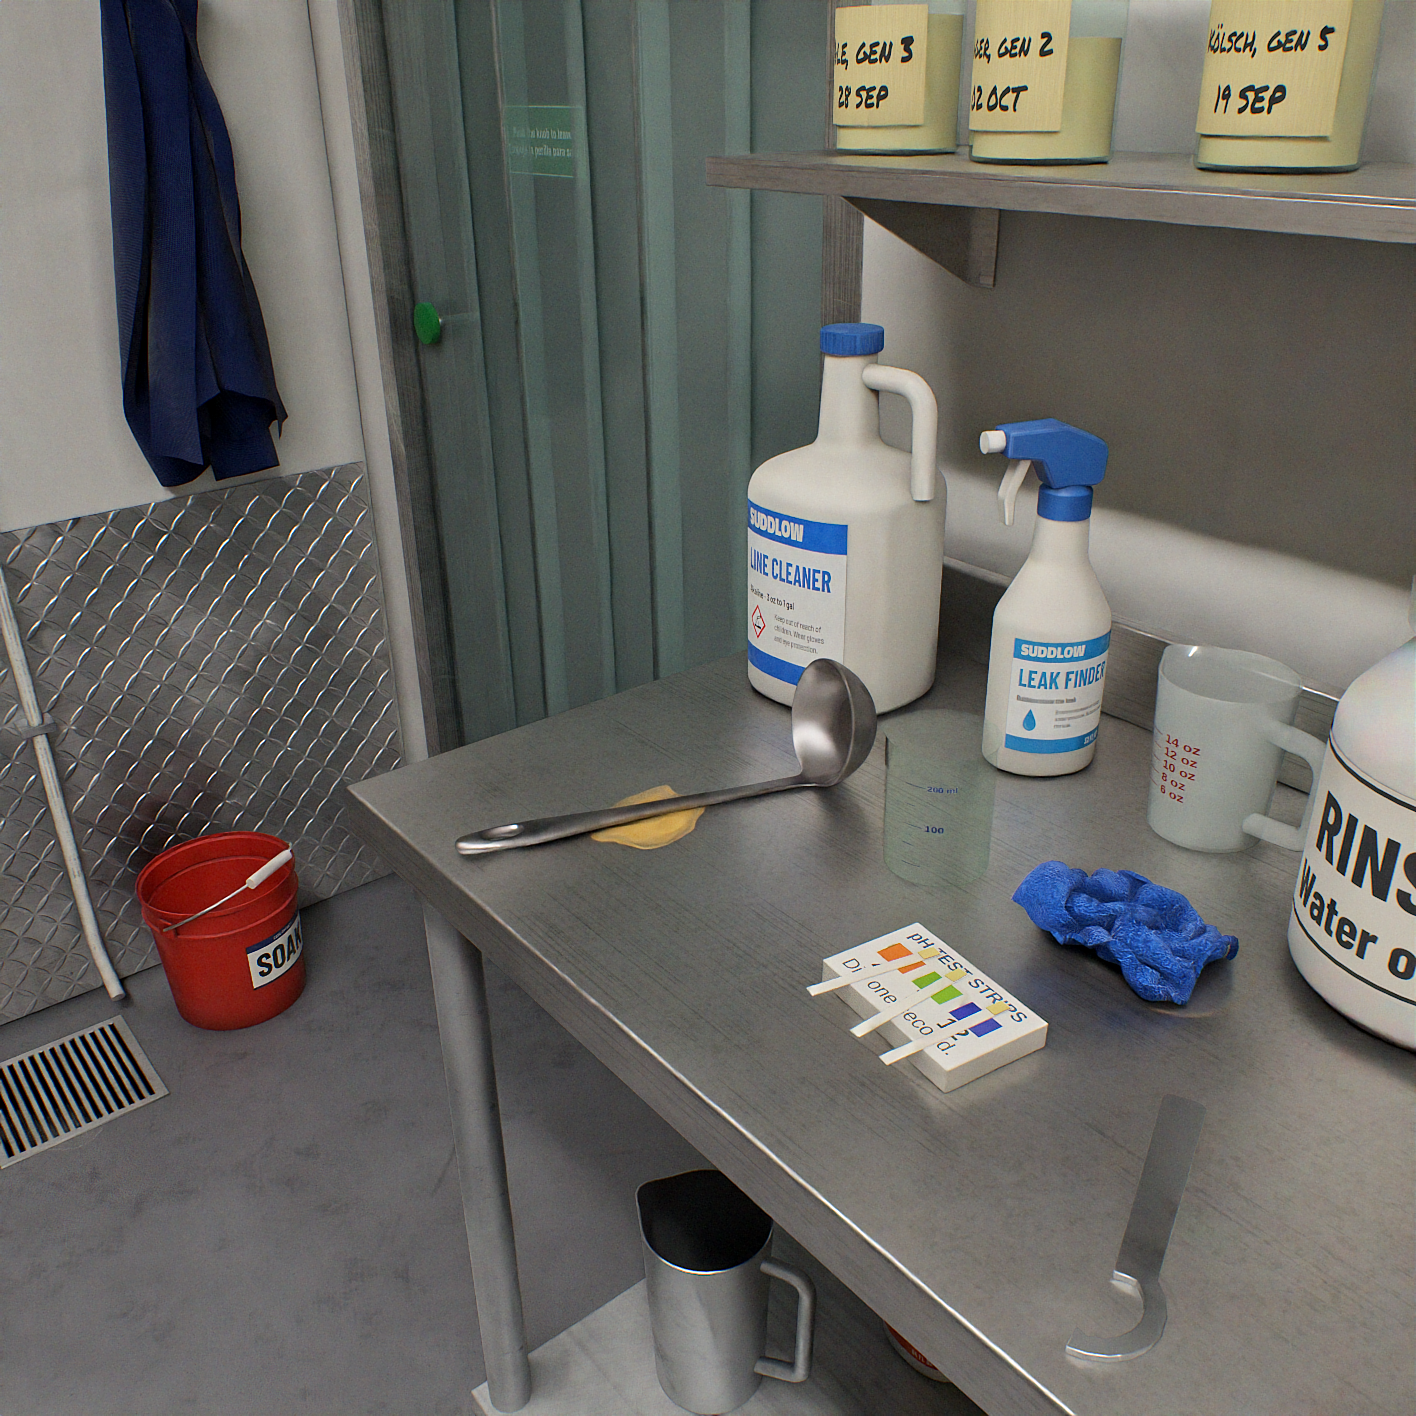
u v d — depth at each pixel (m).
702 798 0.935
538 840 0.887
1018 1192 0.613
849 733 0.966
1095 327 1.024
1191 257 0.945
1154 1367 0.528
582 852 0.888
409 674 2.312
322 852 2.391
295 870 2.367
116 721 2.068
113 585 1.994
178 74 1.690
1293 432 0.923
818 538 0.995
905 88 0.916
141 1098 1.962
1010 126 0.817
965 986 0.726
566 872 0.866
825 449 1.021
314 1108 1.938
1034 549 0.922
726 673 1.148
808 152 0.999
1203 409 0.972
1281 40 0.705
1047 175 0.750
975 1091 0.674
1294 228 0.645
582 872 0.866
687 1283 1.158
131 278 1.744
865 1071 0.689
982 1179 0.621
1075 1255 0.580
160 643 2.070
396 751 2.418
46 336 1.824
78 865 2.066
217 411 1.941
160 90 1.680
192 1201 1.779
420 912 2.391
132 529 1.984
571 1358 1.305
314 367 2.081
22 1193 1.795
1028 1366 0.530
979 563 1.190
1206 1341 0.539
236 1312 1.617
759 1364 1.241
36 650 1.954
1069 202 0.740
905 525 0.999
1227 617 1.007
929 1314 0.567
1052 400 1.076
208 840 2.187
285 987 2.128
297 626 2.209
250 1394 1.514
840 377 0.996
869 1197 0.612
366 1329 1.592
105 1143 1.879
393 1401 1.504
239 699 2.187
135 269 1.735
